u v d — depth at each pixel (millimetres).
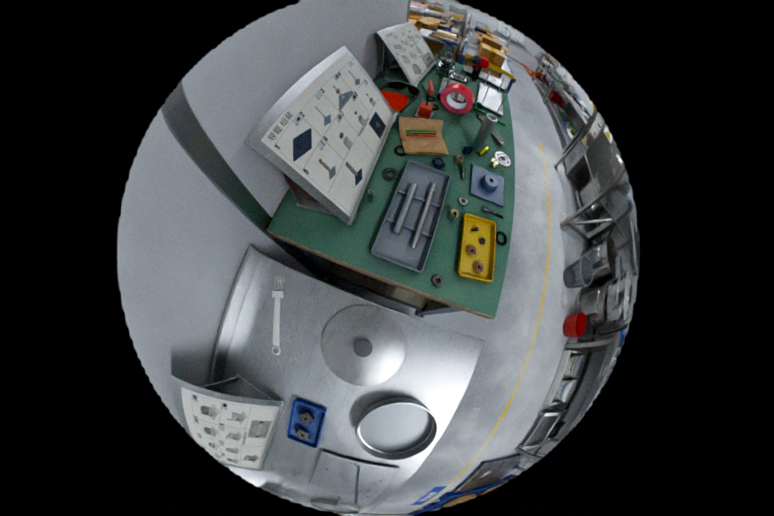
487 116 512
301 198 580
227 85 219
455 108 704
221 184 350
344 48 439
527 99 2202
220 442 252
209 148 273
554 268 1437
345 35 416
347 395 478
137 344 117
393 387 487
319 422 447
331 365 490
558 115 1921
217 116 249
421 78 776
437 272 551
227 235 428
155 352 194
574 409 830
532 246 1483
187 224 290
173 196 230
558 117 1894
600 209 1208
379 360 497
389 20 534
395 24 608
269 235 618
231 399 327
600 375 517
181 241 284
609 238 1105
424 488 880
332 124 476
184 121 174
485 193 612
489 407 1142
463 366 503
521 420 1073
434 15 2399
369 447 420
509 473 771
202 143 249
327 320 531
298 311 534
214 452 195
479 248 568
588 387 838
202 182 295
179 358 288
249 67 235
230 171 361
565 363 1112
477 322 1323
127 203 98
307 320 529
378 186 613
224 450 247
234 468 283
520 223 1533
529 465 573
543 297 1370
